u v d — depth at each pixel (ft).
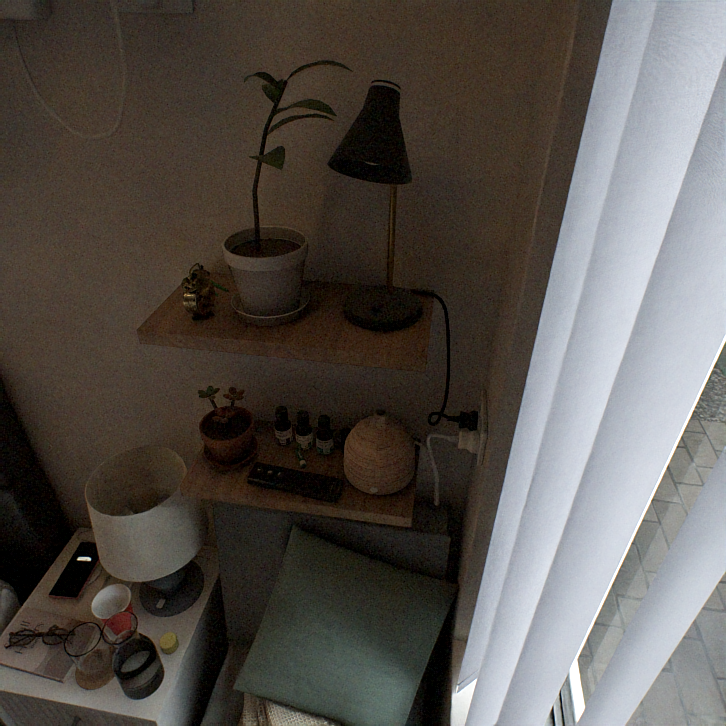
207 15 2.339
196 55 2.437
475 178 2.539
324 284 2.948
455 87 2.338
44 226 3.082
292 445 3.461
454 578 4.007
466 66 2.286
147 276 3.159
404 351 2.412
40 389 3.859
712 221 0.930
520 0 2.128
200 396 3.093
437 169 2.545
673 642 1.246
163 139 2.681
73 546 4.557
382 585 3.467
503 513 2.414
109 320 3.394
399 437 3.017
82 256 3.155
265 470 3.211
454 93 2.352
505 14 2.162
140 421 3.876
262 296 2.505
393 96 2.035
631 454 1.286
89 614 4.066
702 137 0.785
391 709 3.491
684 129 1.238
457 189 2.582
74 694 3.608
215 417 3.084
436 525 3.564
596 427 1.797
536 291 2.144
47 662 3.733
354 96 2.425
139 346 3.475
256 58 2.403
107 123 2.682
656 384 1.155
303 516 3.609
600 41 1.648
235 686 3.580
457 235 2.710
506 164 2.481
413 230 2.733
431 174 2.562
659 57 1.072
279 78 2.434
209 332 2.537
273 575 3.865
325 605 3.432
